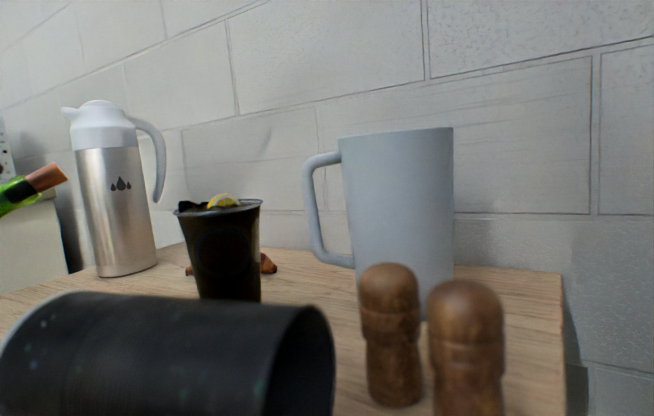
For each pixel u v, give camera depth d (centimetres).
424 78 53.7
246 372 16.8
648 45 40.0
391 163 34.5
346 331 37.1
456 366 20.3
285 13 65.0
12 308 53.1
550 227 48.1
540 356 30.0
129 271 64.3
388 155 34.4
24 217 112.5
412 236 35.7
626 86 41.6
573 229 46.7
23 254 112.3
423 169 34.6
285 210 72.9
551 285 43.6
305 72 64.8
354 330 37.2
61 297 25.8
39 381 20.9
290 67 66.4
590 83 43.3
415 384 25.6
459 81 51.2
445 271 37.8
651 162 41.5
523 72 46.8
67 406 19.8
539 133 47.0
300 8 63.1
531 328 34.4
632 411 46.6
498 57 48.0
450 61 51.3
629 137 42.2
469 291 20.5
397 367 25.1
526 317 36.6
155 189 71.4
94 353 20.3
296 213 71.5
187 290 53.8
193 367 17.8
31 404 20.9
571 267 47.6
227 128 78.0
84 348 20.8
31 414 21.0
